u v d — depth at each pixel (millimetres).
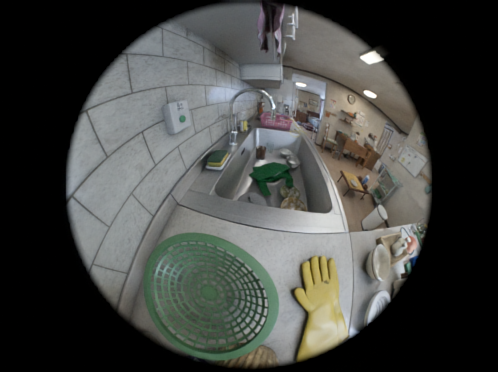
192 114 280
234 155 505
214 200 316
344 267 134
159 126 173
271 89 1547
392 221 541
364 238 169
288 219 269
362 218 969
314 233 232
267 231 245
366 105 1061
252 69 449
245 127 692
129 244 102
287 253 201
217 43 139
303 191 598
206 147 432
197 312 79
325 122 2181
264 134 875
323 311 61
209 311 89
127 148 102
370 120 1277
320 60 603
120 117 60
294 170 741
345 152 2513
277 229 248
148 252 150
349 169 1956
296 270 166
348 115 1655
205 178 387
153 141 171
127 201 117
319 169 442
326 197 344
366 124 1459
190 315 66
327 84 1331
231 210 293
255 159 834
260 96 1436
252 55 281
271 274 167
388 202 746
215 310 96
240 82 549
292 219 268
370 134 1529
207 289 131
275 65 390
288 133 812
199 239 158
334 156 2377
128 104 63
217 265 168
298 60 886
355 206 1160
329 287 103
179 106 181
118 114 52
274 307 74
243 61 367
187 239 155
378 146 2055
